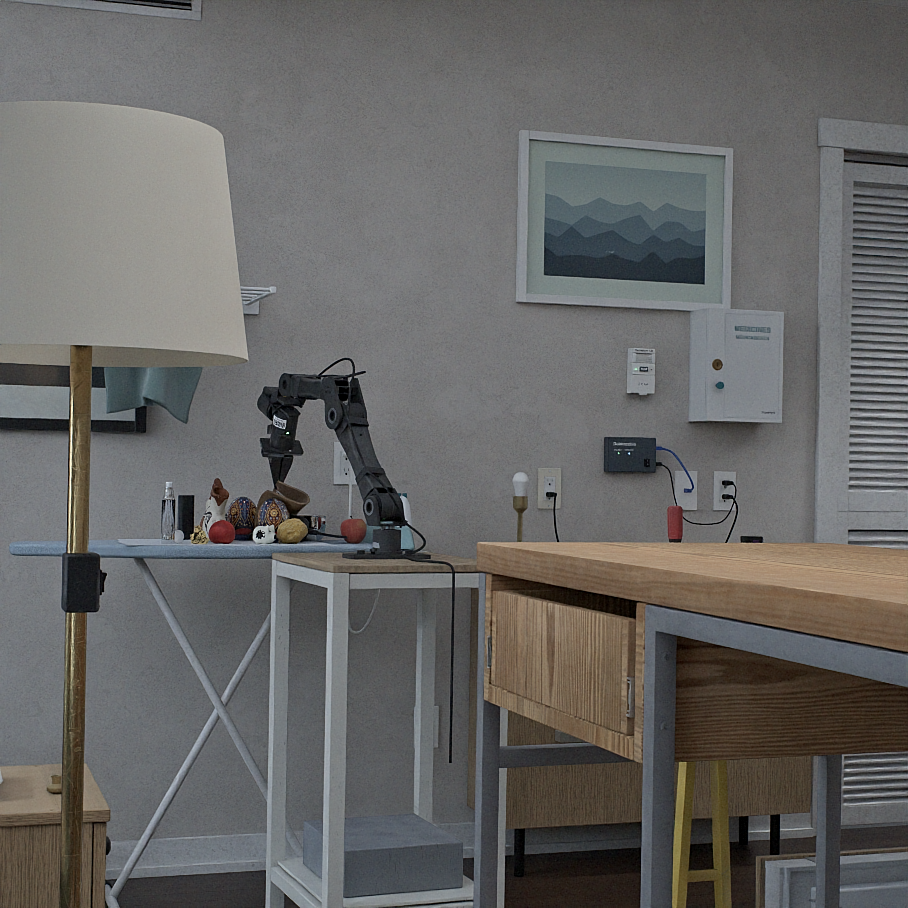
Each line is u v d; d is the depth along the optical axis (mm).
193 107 4218
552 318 4530
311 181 4316
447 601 4433
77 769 1631
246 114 4262
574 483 4550
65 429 4092
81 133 1503
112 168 1508
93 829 2427
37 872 2396
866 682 1598
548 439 4526
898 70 4878
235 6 4253
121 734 4160
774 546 1986
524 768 4171
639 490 4612
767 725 1562
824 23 4799
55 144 1499
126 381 3961
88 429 1638
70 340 1476
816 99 4791
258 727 4270
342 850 3342
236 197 4253
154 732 4186
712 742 1542
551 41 4530
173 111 4202
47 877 2400
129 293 1499
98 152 1505
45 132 1500
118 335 1489
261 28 4274
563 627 1694
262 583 4274
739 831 4643
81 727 1634
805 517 4778
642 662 1520
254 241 4268
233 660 4250
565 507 4542
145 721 4179
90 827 2420
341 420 3731
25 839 2390
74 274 1484
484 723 1926
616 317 4590
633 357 4569
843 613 1203
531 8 4511
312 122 4317
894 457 4914
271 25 4283
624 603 1937
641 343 4614
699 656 1538
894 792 4915
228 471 4246
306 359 4311
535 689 1763
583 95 4559
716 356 4557
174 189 1542
